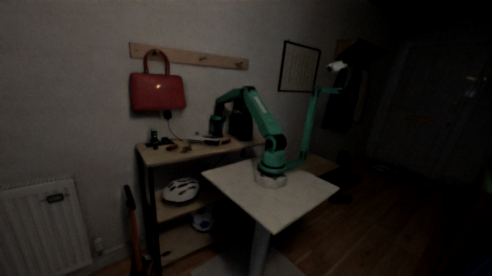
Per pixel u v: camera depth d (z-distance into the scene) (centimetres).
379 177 303.4
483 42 256.3
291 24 168.0
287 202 87.7
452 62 279.5
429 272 152.7
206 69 134.4
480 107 265.4
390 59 321.5
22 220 92.6
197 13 119.4
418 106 313.1
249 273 127.0
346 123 259.4
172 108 115.9
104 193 119.2
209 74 136.9
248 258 147.9
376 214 214.8
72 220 105.1
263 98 175.4
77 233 108.4
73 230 106.8
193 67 128.5
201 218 142.1
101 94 103.1
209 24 125.9
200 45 126.7
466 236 122.5
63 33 88.3
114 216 127.3
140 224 140.5
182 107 119.8
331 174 225.9
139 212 137.1
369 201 238.0
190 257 145.6
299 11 168.9
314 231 182.5
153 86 105.9
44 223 98.3
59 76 91.6
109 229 128.0
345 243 171.7
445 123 292.1
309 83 208.2
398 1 224.8
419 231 195.3
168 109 115.1
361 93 270.7
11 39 80.5
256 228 113.1
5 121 86.3
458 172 288.9
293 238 172.3
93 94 101.1
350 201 231.0
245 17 139.8
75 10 88.3
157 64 114.9
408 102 322.5
